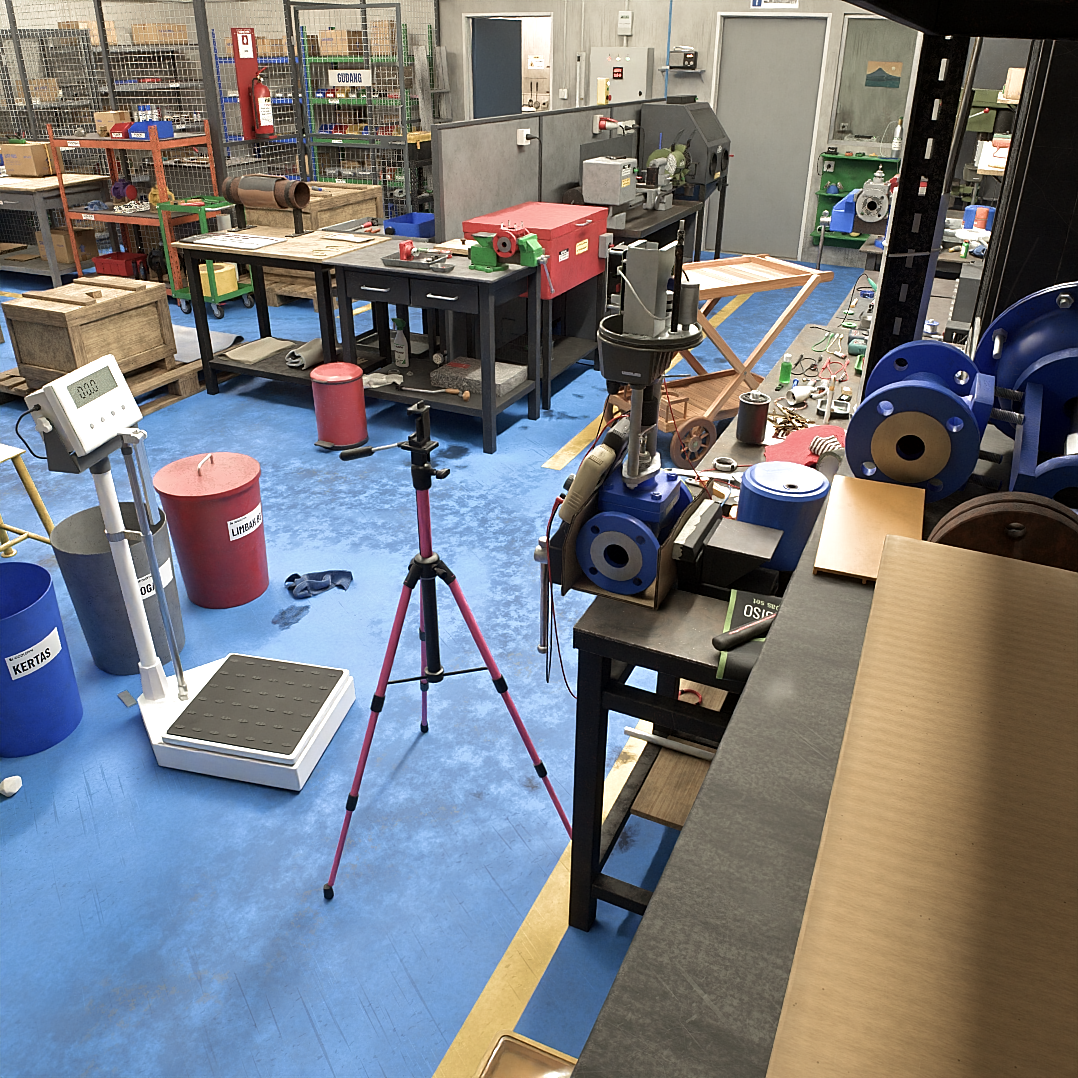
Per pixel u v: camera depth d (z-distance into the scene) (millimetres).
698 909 430
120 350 4672
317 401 4255
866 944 290
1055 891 307
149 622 2728
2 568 2499
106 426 2130
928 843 328
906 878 314
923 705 398
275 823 2259
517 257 3957
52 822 2243
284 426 4611
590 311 5455
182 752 2367
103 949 1923
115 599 2633
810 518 1727
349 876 2117
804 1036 262
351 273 4202
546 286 4510
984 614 464
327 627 3028
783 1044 260
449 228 4646
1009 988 275
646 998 388
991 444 944
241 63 6606
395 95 8858
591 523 1636
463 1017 1803
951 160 921
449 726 2594
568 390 5111
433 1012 1812
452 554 3467
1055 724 386
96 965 1887
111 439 2184
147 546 2296
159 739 2392
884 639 444
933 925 296
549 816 2292
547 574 1821
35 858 2139
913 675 418
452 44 8820
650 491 1654
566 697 2714
